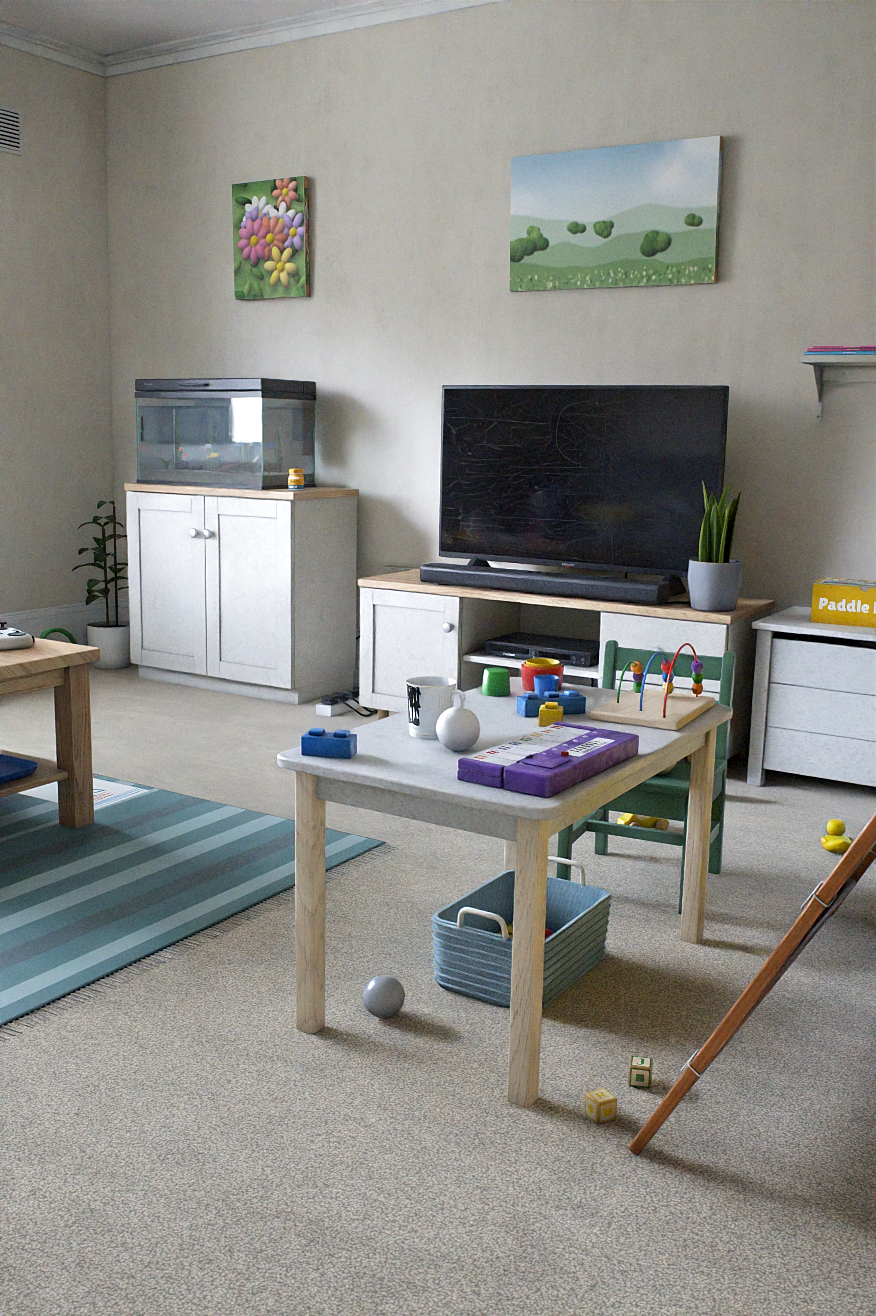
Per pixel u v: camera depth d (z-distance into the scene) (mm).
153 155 4783
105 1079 1804
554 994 2078
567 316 3955
